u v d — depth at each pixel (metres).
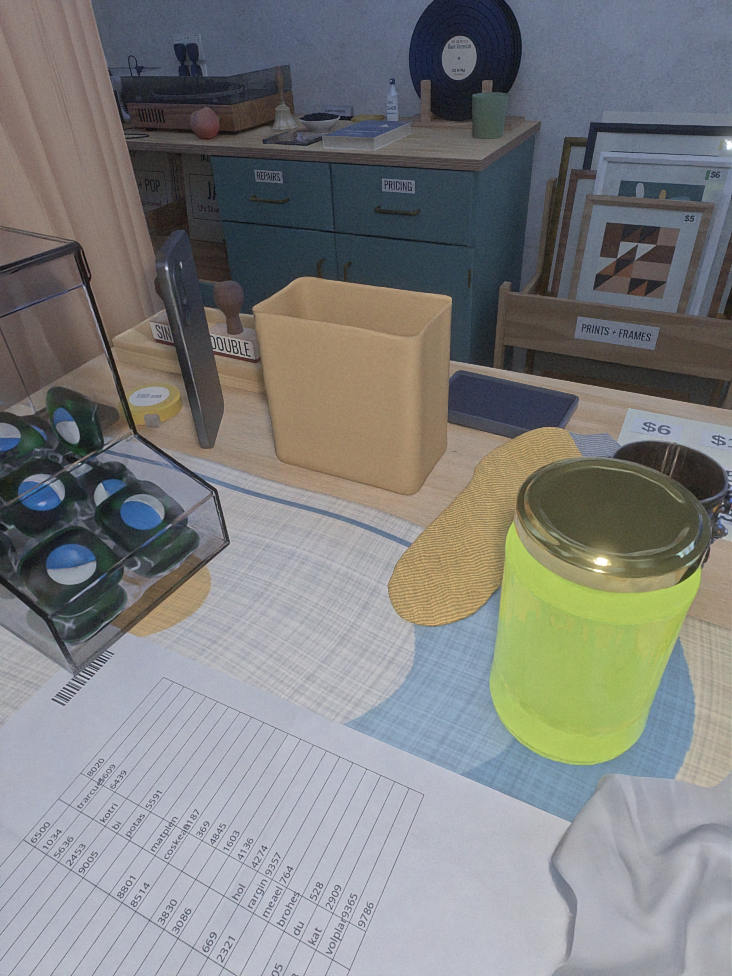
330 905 0.249
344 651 0.346
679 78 1.677
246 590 0.384
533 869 0.256
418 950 0.236
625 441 0.490
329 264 1.823
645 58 1.684
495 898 0.249
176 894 0.255
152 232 2.202
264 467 0.485
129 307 0.720
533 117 1.876
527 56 1.796
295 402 0.446
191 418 0.546
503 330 1.757
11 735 0.313
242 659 0.344
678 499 0.237
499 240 1.808
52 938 0.244
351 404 0.424
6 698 0.331
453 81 1.775
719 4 1.562
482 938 0.239
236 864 0.262
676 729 0.301
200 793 0.287
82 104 0.608
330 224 1.750
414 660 0.339
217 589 0.386
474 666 0.334
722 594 0.367
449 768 0.291
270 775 0.292
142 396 0.550
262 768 0.295
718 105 1.673
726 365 1.559
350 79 2.041
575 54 1.745
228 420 0.540
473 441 0.500
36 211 0.593
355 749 0.300
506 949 0.236
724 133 1.603
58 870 0.264
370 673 0.333
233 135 1.879
